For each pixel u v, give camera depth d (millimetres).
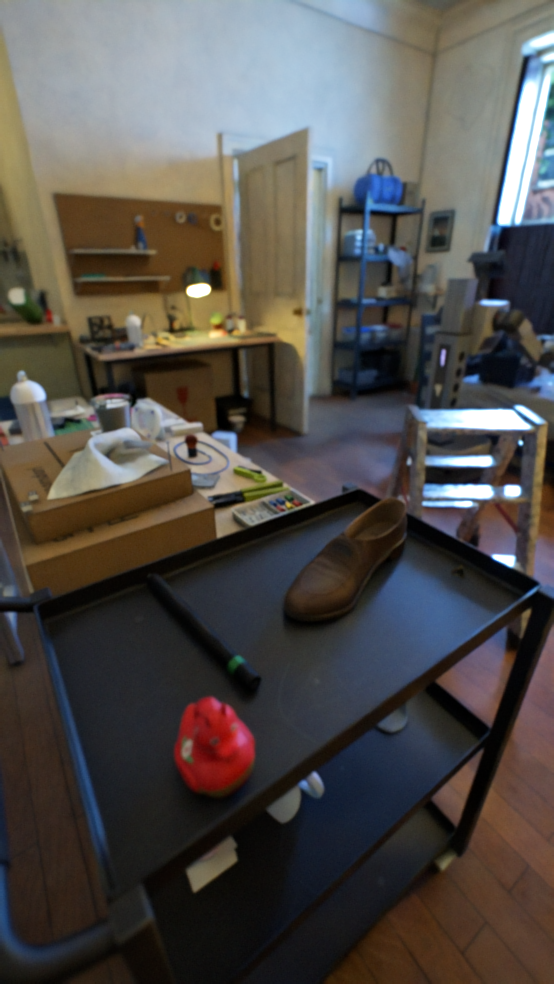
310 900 594
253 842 655
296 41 3257
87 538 715
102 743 452
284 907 588
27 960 268
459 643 525
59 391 3179
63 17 2507
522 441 2660
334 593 608
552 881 964
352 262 4298
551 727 1286
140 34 2730
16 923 911
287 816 670
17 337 2910
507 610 574
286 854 641
